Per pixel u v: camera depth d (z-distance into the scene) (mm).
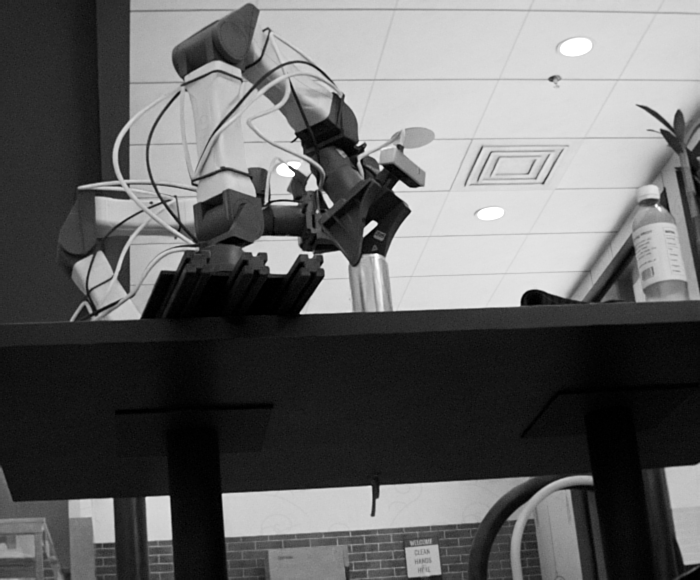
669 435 2396
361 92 6986
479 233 8677
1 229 7293
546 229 8709
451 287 9443
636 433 2363
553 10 6437
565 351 1939
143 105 6907
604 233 8843
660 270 1980
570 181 8115
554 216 8542
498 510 3591
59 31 5666
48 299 8201
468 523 10745
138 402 1978
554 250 9022
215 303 1826
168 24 6273
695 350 1989
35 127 6361
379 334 1812
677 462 2576
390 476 2468
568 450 2420
